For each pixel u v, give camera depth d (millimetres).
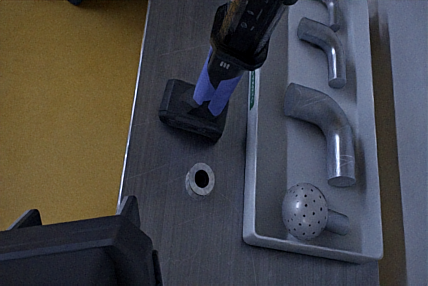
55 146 1382
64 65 1472
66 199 1345
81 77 1479
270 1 339
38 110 1399
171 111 530
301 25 649
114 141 1450
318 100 586
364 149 620
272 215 559
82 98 1458
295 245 515
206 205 537
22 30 1461
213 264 518
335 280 564
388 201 676
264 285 531
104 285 186
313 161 604
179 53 589
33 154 1353
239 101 597
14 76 1406
